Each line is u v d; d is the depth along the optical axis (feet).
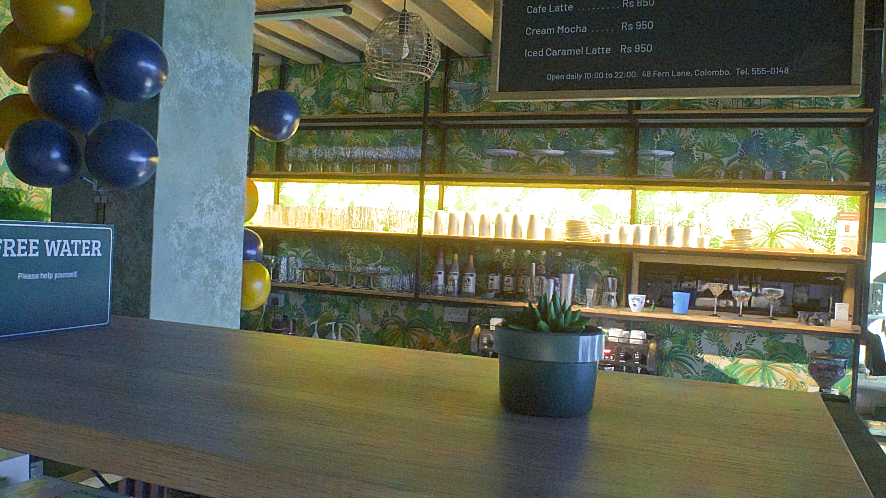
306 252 16.489
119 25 7.633
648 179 12.705
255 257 9.535
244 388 2.052
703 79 5.169
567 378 1.878
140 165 6.791
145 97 7.084
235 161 8.600
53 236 2.801
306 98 16.486
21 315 2.681
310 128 16.307
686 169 13.504
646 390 2.312
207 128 8.120
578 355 1.867
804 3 4.924
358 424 1.730
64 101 6.887
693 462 1.547
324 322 16.321
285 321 15.631
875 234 20.949
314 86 16.409
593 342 1.891
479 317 14.989
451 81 15.205
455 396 2.092
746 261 13.092
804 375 12.773
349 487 1.339
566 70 5.530
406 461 1.463
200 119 8.006
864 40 12.408
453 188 15.193
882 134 20.872
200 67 7.956
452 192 15.201
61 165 6.773
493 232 14.296
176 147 7.692
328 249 16.281
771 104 12.964
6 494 3.146
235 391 2.008
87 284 2.976
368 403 1.950
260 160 16.941
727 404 2.153
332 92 16.240
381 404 1.947
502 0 5.713
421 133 15.455
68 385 1.962
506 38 5.702
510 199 14.745
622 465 1.504
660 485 1.386
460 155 15.135
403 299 14.419
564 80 5.535
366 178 14.714
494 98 5.715
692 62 5.196
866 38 12.397
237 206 8.681
